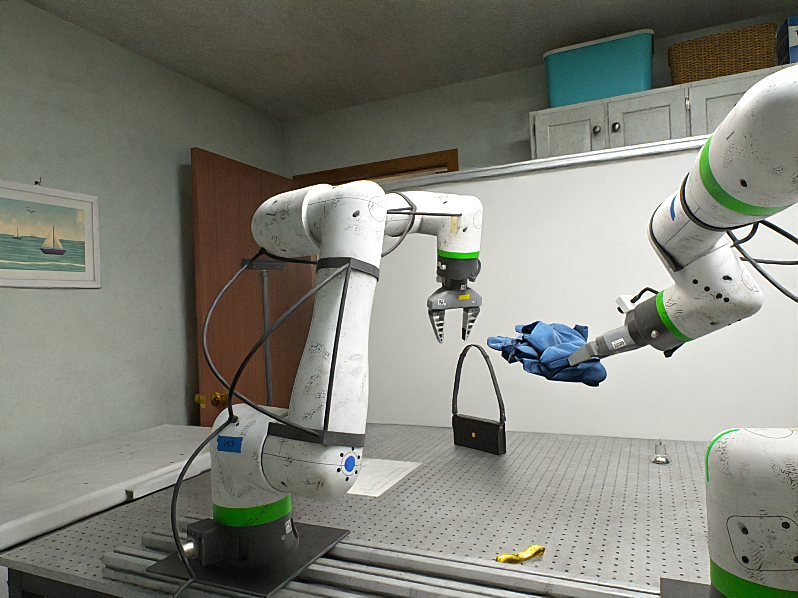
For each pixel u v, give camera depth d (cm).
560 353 116.3
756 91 54.0
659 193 177.0
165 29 218.4
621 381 182.1
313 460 80.7
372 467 159.9
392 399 217.1
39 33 199.4
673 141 172.6
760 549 60.7
